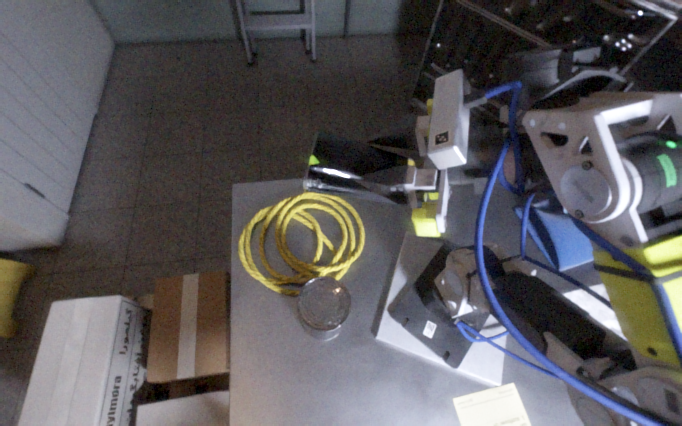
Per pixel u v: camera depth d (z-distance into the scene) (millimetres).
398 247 619
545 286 376
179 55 2069
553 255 621
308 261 598
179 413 901
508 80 303
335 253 598
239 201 649
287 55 2114
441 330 533
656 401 219
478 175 304
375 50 2175
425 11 2157
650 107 240
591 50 242
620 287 230
